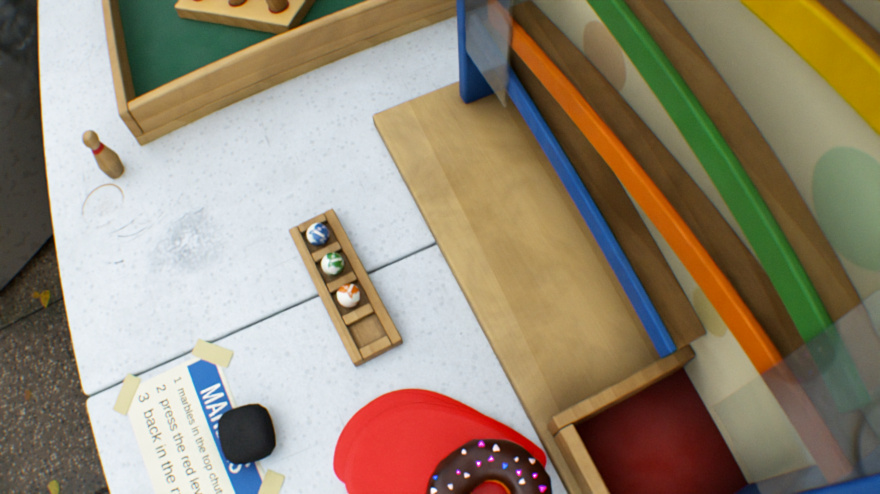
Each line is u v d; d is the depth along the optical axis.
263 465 0.534
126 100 0.646
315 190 0.649
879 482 0.244
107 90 0.735
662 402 0.516
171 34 0.742
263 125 0.689
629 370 0.532
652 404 0.516
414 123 0.654
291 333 0.585
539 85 0.536
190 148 0.684
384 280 0.602
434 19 0.731
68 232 0.649
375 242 0.619
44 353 1.379
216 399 0.561
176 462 0.536
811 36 0.203
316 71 0.718
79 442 1.282
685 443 0.499
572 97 0.428
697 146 0.311
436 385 0.556
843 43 0.189
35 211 1.387
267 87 0.709
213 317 0.596
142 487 0.528
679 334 0.463
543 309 0.561
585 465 0.463
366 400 0.554
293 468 0.531
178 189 0.661
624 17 0.322
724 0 0.294
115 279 0.620
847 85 0.196
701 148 0.308
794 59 0.265
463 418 0.533
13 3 1.060
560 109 0.528
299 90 0.707
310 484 0.525
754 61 0.294
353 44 0.712
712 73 0.326
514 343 0.550
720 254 0.370
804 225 0.296
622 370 0.533
